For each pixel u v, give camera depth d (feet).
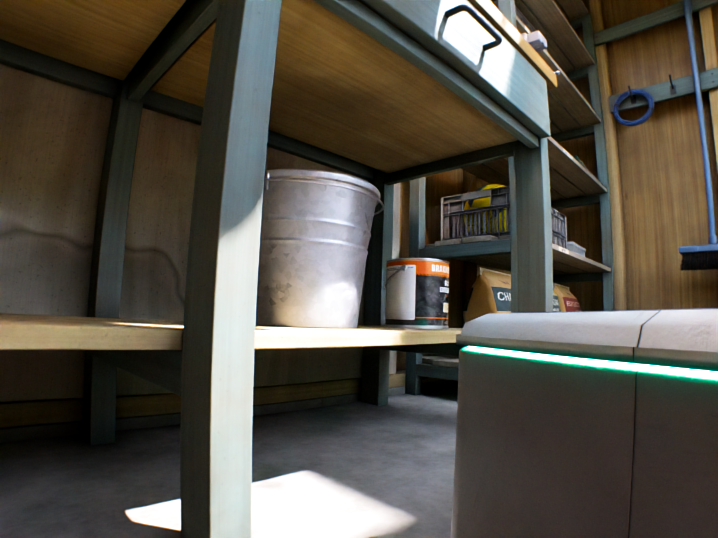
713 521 0.369
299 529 1.541
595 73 6.669
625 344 0.495
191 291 1.382
